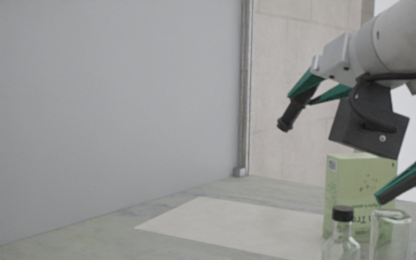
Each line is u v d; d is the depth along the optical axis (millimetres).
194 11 1309
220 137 1459
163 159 1261
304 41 1937
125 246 920
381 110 482
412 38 427
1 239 913
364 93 501
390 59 460
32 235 966
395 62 458
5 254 873
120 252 890
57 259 854
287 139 1894
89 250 897
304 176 2048
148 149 1212
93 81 1055
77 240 948
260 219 1097
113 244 930
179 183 1323
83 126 1044
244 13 1486
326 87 2149
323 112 2147
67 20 987
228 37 1447
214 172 1451
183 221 1074
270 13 1706
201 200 1247
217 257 873
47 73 961
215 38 1395
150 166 1224
